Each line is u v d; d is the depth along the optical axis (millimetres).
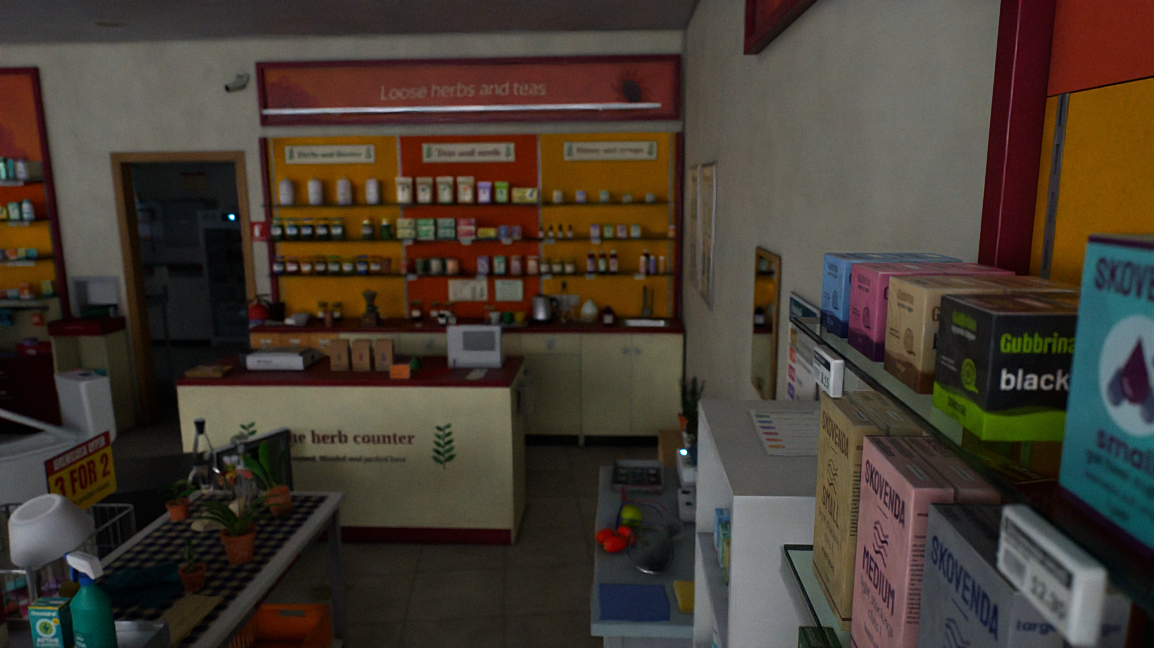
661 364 5640
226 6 4782
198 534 2697
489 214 5929
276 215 6028
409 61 5721
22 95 5994
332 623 3531
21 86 5981
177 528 2746
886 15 1411
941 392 534
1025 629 438
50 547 2011
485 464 4173
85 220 6150
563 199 5874
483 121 5773
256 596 2310
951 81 1135
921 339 569
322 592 3799
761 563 1250
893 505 626
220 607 2231
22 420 4717
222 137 5960
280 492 2803
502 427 4128
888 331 639
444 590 3804
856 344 724
